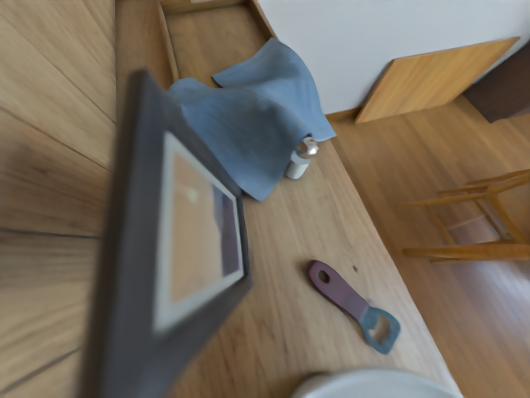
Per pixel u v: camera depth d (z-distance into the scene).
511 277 1.023
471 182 1.201
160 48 0.414
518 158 1.309
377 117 1.396
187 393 0.202
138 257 0.064
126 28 0.439
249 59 0.386
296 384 0.206
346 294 0.228
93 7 0.356
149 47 0.415
